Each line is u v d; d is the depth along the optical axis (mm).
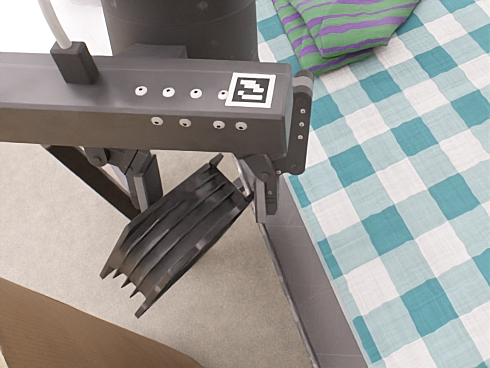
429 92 497
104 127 191
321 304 395
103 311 1022
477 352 363
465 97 488
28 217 1165
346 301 394
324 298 398
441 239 413
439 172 447
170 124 187
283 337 959
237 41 240
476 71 506
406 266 404
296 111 270
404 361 365
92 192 1185
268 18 582
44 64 199
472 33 535
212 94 188
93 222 1140
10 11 744
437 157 456
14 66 198
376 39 510
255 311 992
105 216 1146
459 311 381
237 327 978
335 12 519
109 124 189
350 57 517
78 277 1069
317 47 514
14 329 396
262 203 308
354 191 445
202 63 200
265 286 1017
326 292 400
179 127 188
